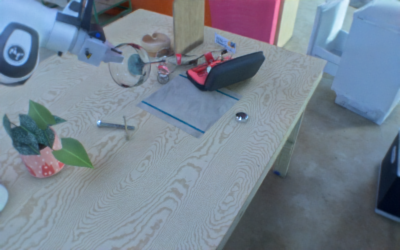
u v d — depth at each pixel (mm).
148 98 1342
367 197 2069
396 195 1813
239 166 1072
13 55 602
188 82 1433
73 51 708
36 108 942
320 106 2786
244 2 3123
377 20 2248
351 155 2352
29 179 1015
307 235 1866
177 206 952
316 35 2684
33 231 877
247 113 1278
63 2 3716
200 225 906
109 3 3676
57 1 3744
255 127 1217
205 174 1045
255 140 1165
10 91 1374
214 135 1182
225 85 1340
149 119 1244
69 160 905
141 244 859
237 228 1901
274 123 1236
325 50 2710
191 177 1035
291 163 2290
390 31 2198
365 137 2499
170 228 897
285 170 2144
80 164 921
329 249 1798
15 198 958
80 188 994
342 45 3062
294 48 3560
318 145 2428
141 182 1017
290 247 1810
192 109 1291
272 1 2966
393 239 1838
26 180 1011
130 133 1184
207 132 1193
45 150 958
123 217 920
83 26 701
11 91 1374
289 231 1887
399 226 1903
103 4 3654
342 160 2314
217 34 1673
